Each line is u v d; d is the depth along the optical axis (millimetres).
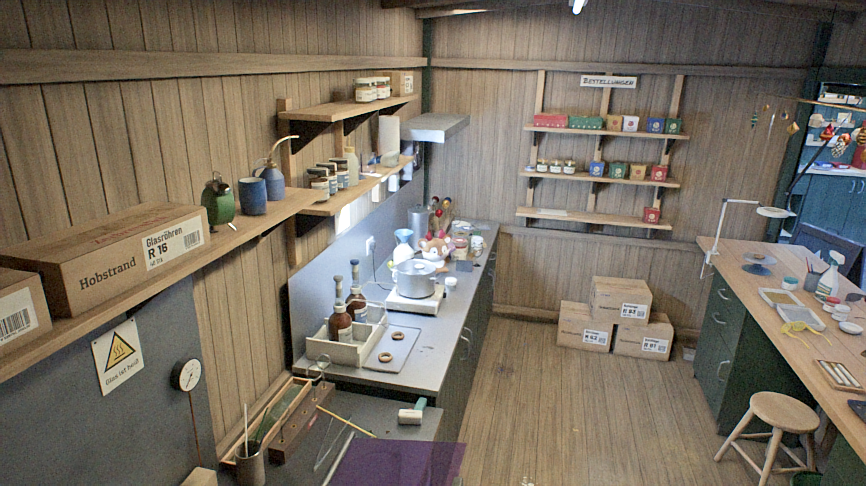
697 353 3422
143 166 1246
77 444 1085
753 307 2579
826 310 2543
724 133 3433
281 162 1883
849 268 3588
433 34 3664
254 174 1526
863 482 1661
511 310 4190
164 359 1318
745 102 3346
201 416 1496
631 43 3389
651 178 3448
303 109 1872
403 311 2521
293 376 2077
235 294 1688
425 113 3719
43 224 1011
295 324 2033
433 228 3581
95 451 1133
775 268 3086
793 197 6364
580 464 2738
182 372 1349
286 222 1961
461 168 3937
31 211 985
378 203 3047
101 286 910
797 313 2498
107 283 922
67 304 853
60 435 1042
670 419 3104
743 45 3245
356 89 2113
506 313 4250
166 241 1049
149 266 1013
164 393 1331
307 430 1772
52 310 868
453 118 3463
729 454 2838
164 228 1040
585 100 3570
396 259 2866
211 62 1396
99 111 1109
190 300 1394
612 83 3455
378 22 2728
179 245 1086
